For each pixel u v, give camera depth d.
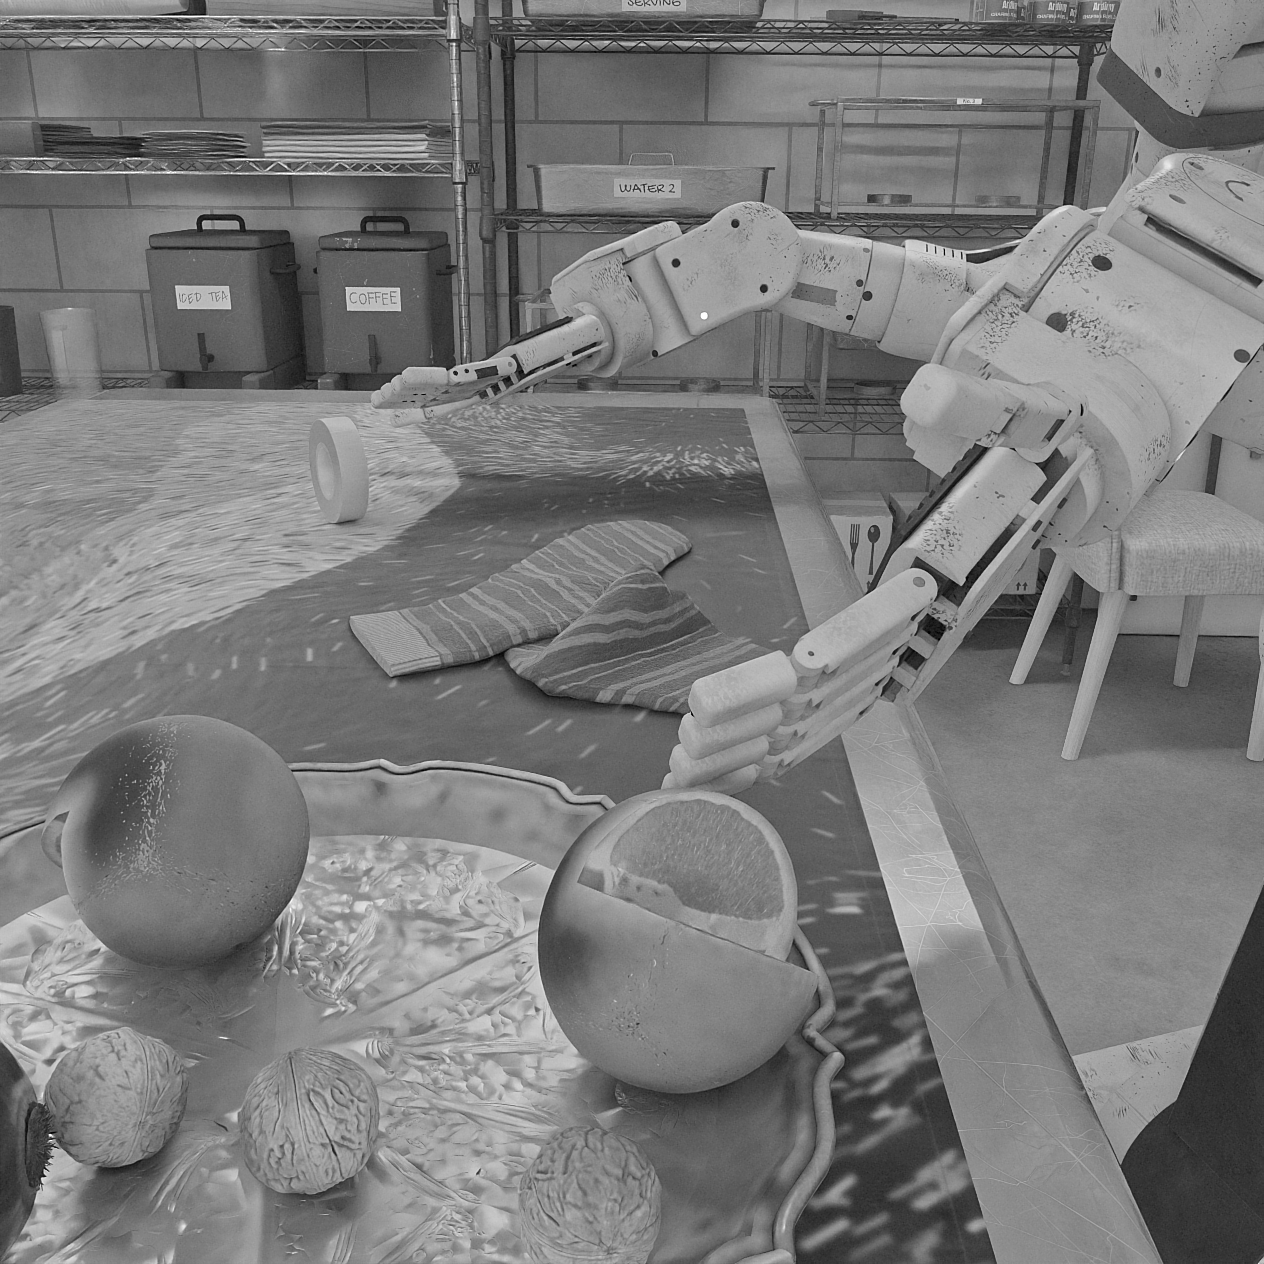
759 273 0.964
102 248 3.094
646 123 2.963
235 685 0.599
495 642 0.628
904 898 0.432
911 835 0.473
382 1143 0.319
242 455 1.061
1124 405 0.430
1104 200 3.000
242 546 0.813
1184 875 2.110
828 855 0.457
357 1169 0.299
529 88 2.941
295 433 1.148
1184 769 2.482
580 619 0.598
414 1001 0.373
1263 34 0.771
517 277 3.060
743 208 0.954
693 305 0.971
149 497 0.928
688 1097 0.336
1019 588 2.953
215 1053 0.350
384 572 0.765
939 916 0.422
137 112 2.979
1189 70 0.788
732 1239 0.275
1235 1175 0.816
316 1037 0.357
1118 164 2.970
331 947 0.398
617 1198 0.266
